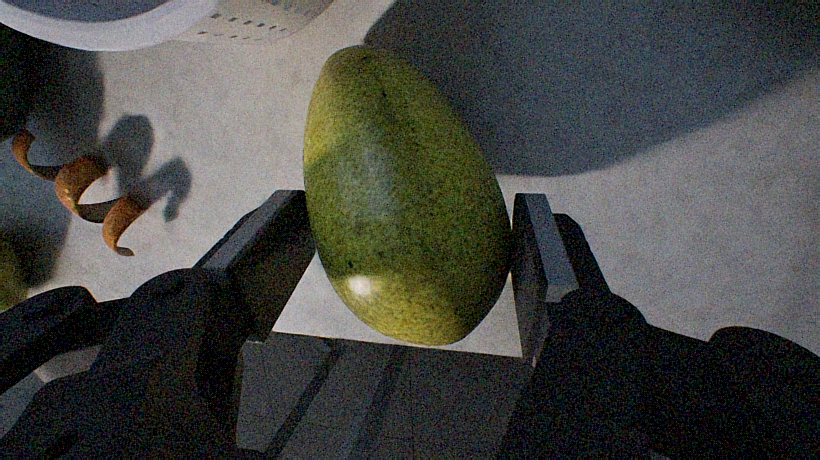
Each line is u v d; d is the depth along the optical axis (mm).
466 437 1337
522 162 126
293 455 1574
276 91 137
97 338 62
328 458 1533
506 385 1229
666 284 128
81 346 61
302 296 164
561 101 117
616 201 123
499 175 129
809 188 111
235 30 103
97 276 188
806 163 109
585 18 109
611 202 124
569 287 61
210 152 151
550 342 51
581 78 114
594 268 71
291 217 94
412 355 1273
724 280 124
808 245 116
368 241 76
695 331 131
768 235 117
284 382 1448
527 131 122
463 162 82
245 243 77
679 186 118
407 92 87
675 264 126
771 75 105
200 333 60
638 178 120
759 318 126
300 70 132
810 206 113
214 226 163
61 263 190
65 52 151
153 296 63
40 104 162
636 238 126
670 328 133
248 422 1570
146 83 147
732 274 123
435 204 76
